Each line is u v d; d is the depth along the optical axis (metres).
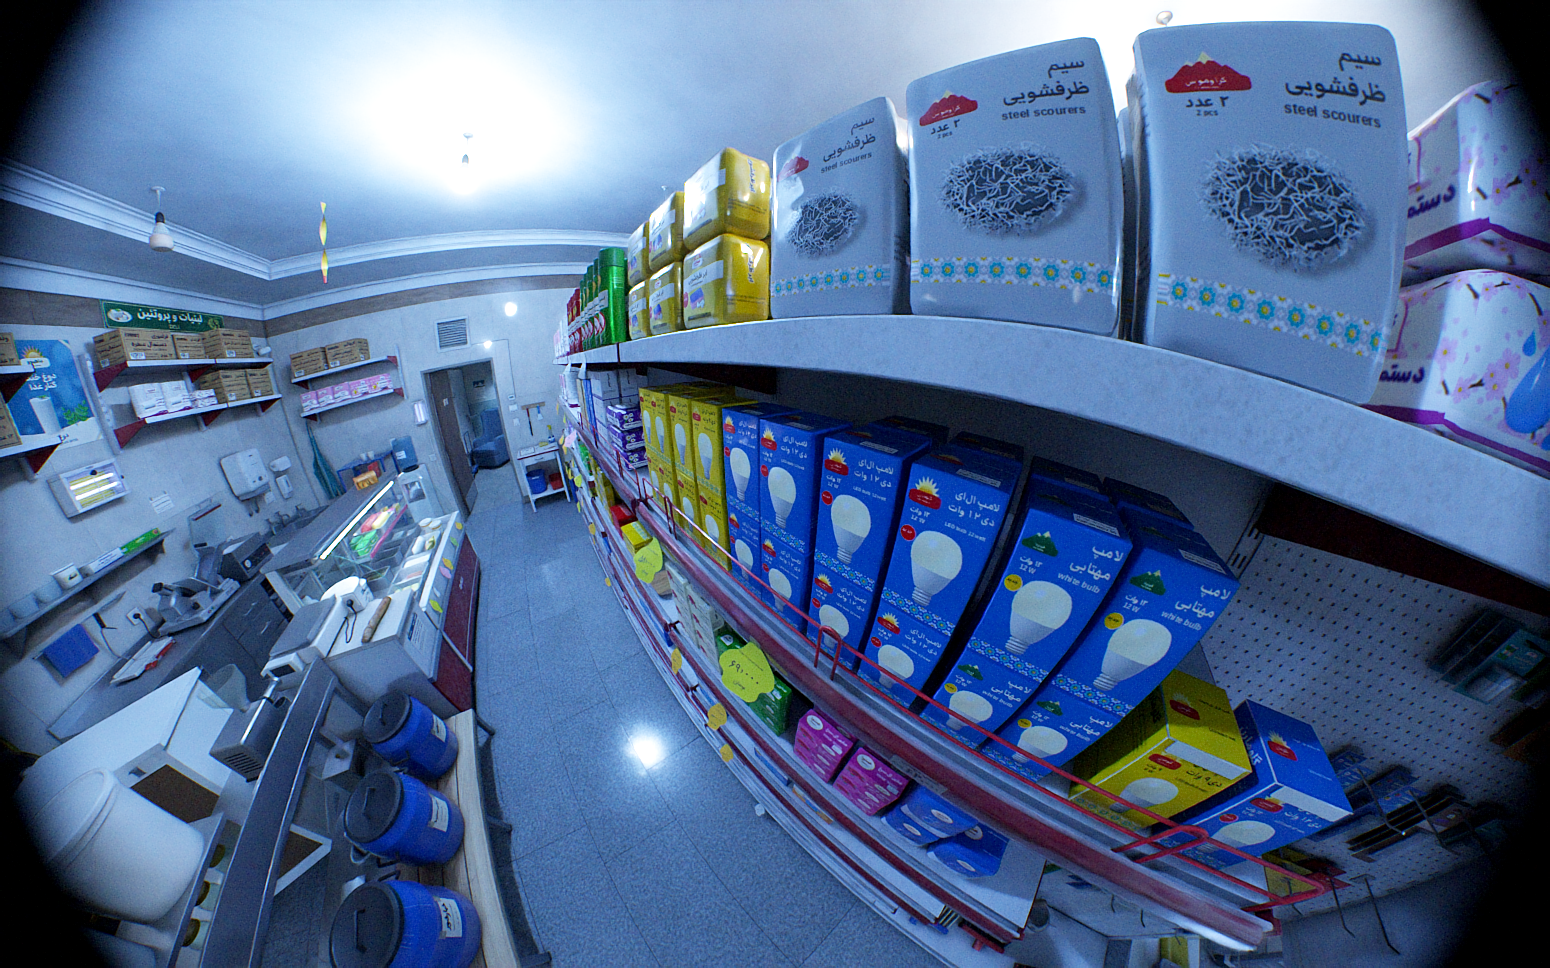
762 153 1.569
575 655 1.656
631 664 1.682
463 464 3.256
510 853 0.482
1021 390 0.104
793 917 0.488
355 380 1.556
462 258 1.922
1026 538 0.132
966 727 0.174
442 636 1.067
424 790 0.374
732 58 0.729
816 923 0.461
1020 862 0.185
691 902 0.520
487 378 5.297
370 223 0.830
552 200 1.714
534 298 2.945
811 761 0.405
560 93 0.711
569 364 1.079
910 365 0.140
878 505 0.204
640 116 1.047
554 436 3.678
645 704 1.431
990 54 0.499
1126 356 0.068
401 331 1.852
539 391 3.368
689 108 1.053
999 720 0.152
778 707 0.432
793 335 0.191
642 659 1.734
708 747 1.237
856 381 0.607
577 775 0.945
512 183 1.290
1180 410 0.056
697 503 0.437
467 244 1.747
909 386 0.525
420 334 2.039
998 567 0.205
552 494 3.836
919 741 0.202
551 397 3.511
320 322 1.067
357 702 0.451
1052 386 0.093
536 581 2.251
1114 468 0.291
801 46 0.664
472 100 0.513
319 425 1.288
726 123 1.222
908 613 0.202
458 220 1.423
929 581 0.184
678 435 0.425
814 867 0.684
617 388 0.824
